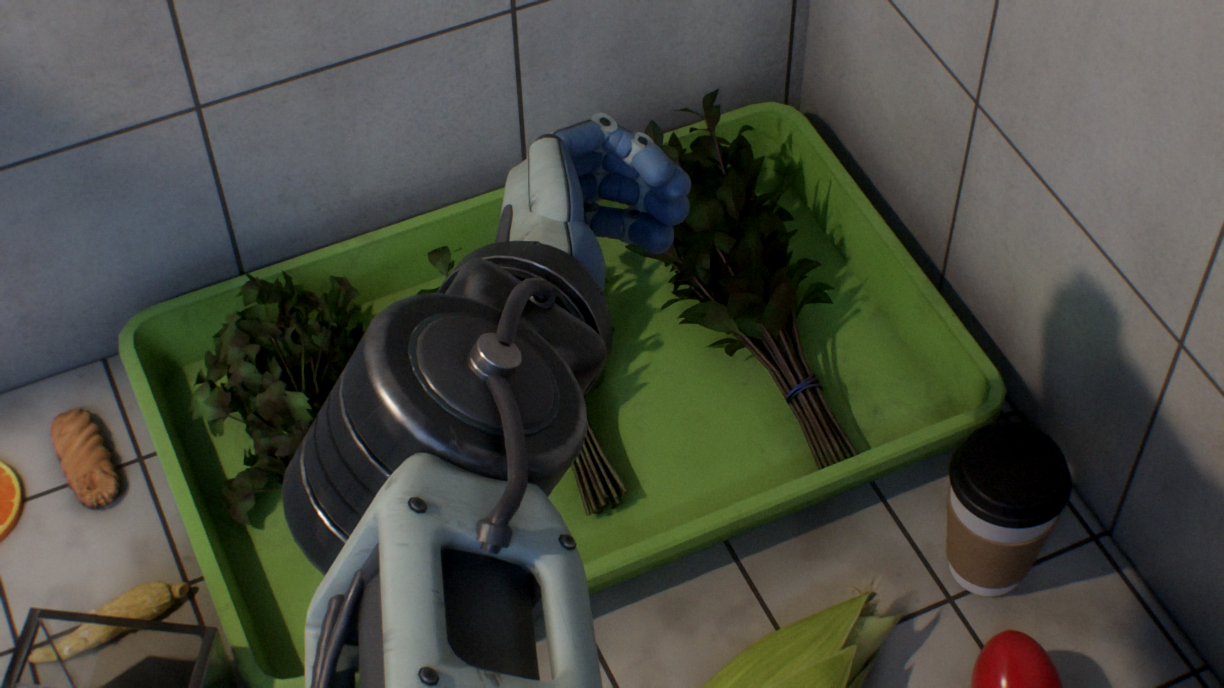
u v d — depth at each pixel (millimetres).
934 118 1122
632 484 1114
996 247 1105
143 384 1106
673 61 1216
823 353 1177
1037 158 1024
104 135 1054
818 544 1090
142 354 1136
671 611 1062
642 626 1056
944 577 1075
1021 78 1010
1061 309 1058
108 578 1079
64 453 1114
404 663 484
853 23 1181
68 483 1110
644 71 1211
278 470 1072
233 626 1001
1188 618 1045
